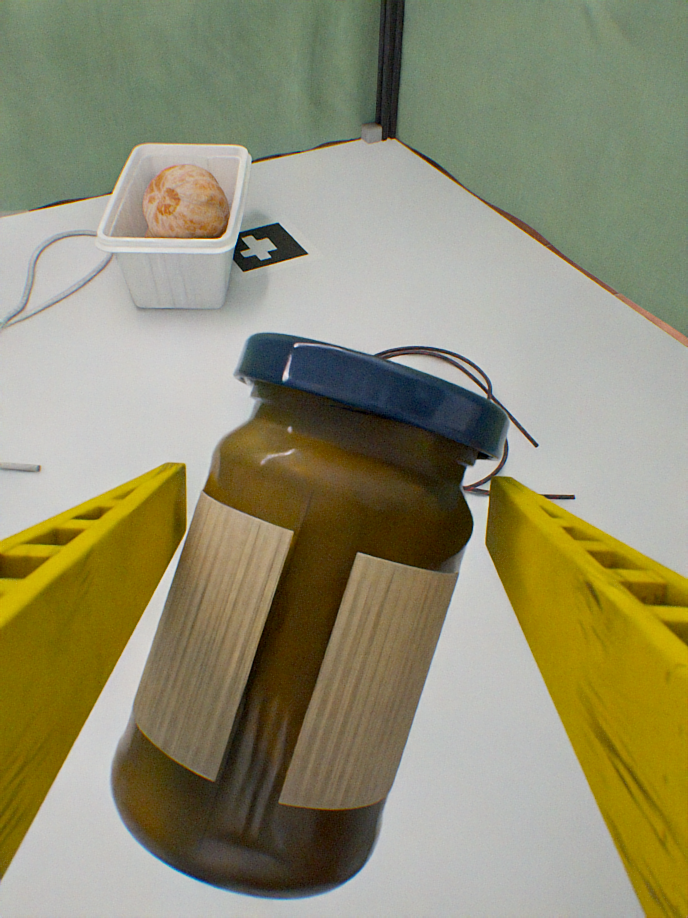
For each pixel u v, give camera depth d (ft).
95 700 0.300
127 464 1.749
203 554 0.394
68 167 2.565
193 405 1.896
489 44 2.399
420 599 0.387
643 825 0.221
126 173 2.229
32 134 2.447
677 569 1.562
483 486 1.717
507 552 0.406
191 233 1.963
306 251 2.422
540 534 0.343
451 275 2.337
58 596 0.254
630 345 2.098
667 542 1.612
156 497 0.385
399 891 1.138
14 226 2.502
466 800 1.231
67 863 1.159
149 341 2.078
